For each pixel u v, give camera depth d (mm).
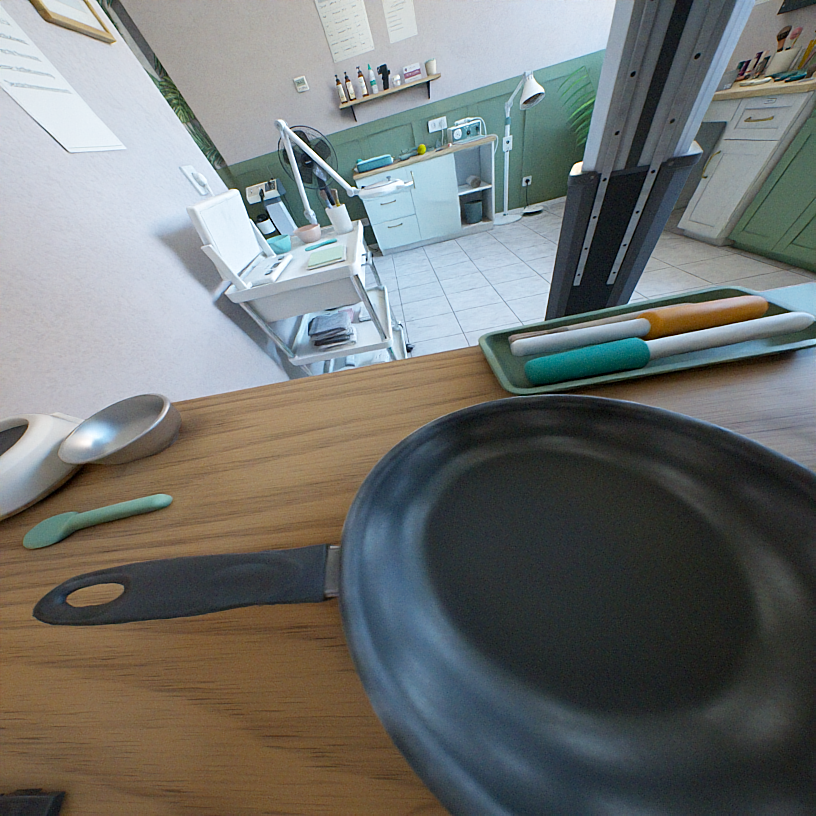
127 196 643
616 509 151
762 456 126
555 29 2092
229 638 152
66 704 146
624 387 211
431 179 2486
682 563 130
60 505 252
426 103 2371
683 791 85
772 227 1489
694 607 119
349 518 146
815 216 1326
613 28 338
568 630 123
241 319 918
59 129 539
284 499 206
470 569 147
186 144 900
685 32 320
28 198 464
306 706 127
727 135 1524
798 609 109
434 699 105
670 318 212
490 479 179
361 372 296
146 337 592
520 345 229
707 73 339
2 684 160
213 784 116
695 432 142
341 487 203
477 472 184
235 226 801
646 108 373
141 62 2136
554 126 2548
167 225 731
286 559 137
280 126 1061
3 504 237
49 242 475
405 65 2190
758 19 1636
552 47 2163
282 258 918
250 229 886
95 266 535
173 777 120
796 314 188
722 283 1520
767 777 84
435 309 1996
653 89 359
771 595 115
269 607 158
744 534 129
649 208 459
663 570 130
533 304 1772
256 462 238
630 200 458
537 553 145
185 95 2244
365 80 2241
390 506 165
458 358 278
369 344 983
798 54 1528
